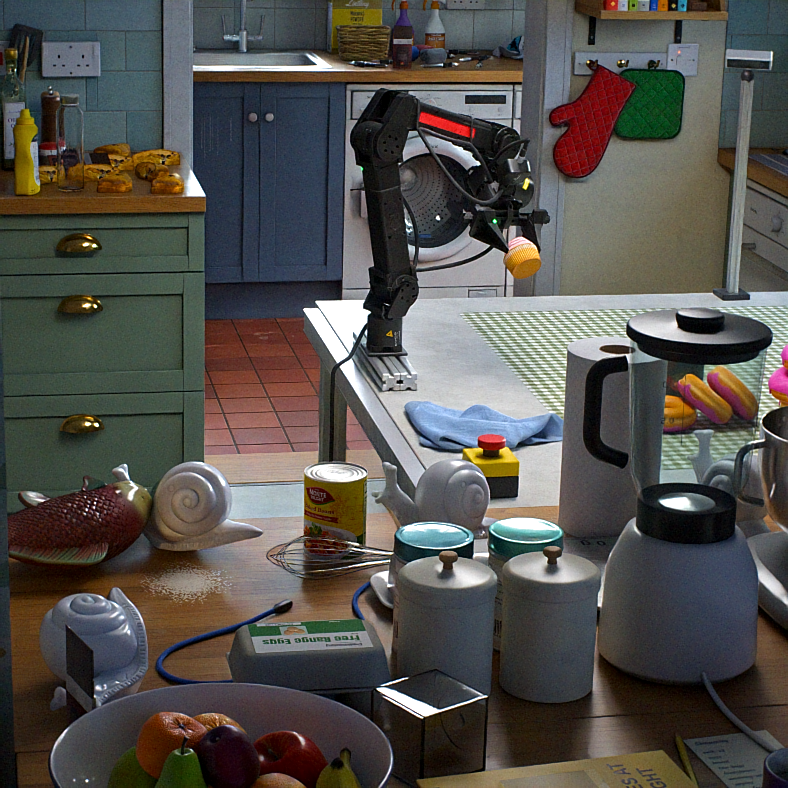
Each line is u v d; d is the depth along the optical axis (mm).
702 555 2033
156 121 5130
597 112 5295
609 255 5475
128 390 4701
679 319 2017
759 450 2315
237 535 2373
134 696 1787
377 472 5559
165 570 2341
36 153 4539
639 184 5434
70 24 5020
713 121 5424
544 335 3740
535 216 3444
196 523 2360
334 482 2351
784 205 5060
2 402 1662
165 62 5078
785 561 2321
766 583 2263
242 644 1972
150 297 4657
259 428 5931
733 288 4073
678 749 1918
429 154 7057
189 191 4632
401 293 3429
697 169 5454
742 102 3961
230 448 5739
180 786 1604
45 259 4576
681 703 2026
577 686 2021
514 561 2036
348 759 1733
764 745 1927
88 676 1761
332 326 3767
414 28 7544
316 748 1714
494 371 3493
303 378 6462
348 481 2354
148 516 2370
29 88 5045
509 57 7423
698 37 5349
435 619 1970
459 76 7001
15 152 4501
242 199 7005
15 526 2292
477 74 7011
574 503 2478
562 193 5380
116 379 4688
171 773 1607
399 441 3102
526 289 5502
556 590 1980
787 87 5432
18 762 1863
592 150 5322
